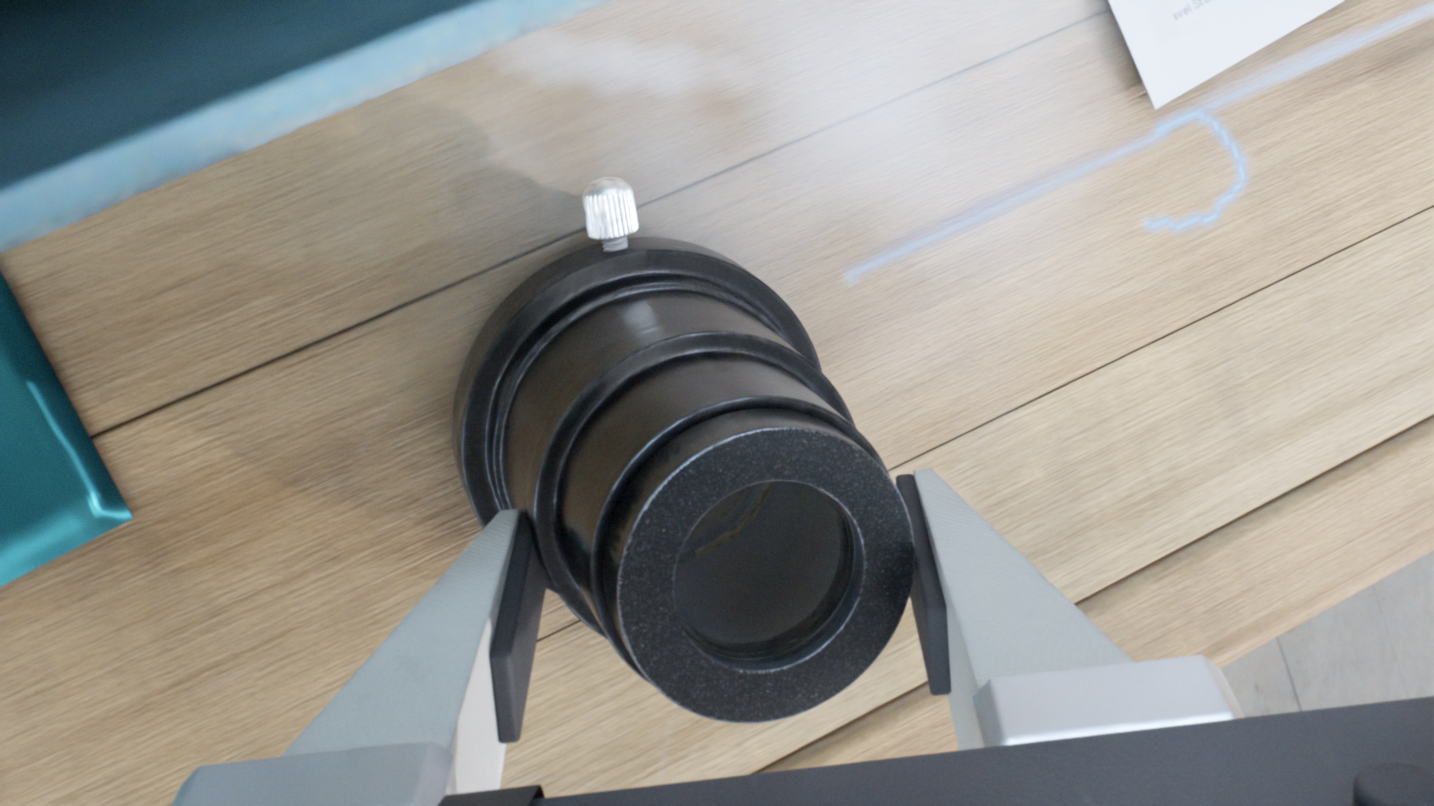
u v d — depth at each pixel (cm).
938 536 20.0
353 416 23.6
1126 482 27.7
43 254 22.2
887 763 14.0
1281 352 28.4
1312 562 29.0
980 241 26.4
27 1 19.6
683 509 18.6
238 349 23.0
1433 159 29.0
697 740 25.7
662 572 18.6
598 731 25.2
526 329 23.0
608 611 19.2
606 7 24.2
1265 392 28.4
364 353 23.6
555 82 24.1
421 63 14.8
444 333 23.9
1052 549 27.4
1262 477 28.5
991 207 26.5
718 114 24.9
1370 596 141.9
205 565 23.2
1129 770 13.8
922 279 26.2
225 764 15.2
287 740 23.7
